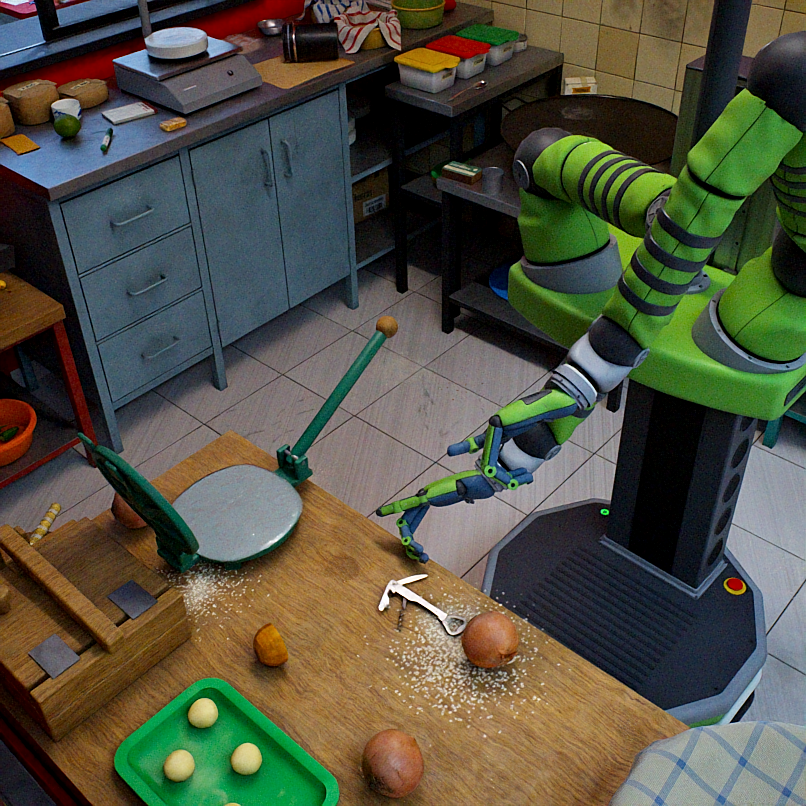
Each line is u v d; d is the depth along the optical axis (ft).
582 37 10.790
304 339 11.230
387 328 5.162
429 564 4.675
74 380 8.923
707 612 6.825
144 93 9.216
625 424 6.650
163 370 9.717
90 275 8.597
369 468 9.424
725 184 3.442
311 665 4.230
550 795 3.719
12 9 13.790
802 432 9.652
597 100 10.342
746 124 3.367
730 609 6.840
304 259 10.650
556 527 7.526
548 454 4.652
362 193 12.035
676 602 6.905
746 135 3.371
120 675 4.098
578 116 10.009
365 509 8.976
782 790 3.256
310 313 11.667
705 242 3.622
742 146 3.385
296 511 4.834
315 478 9.334
